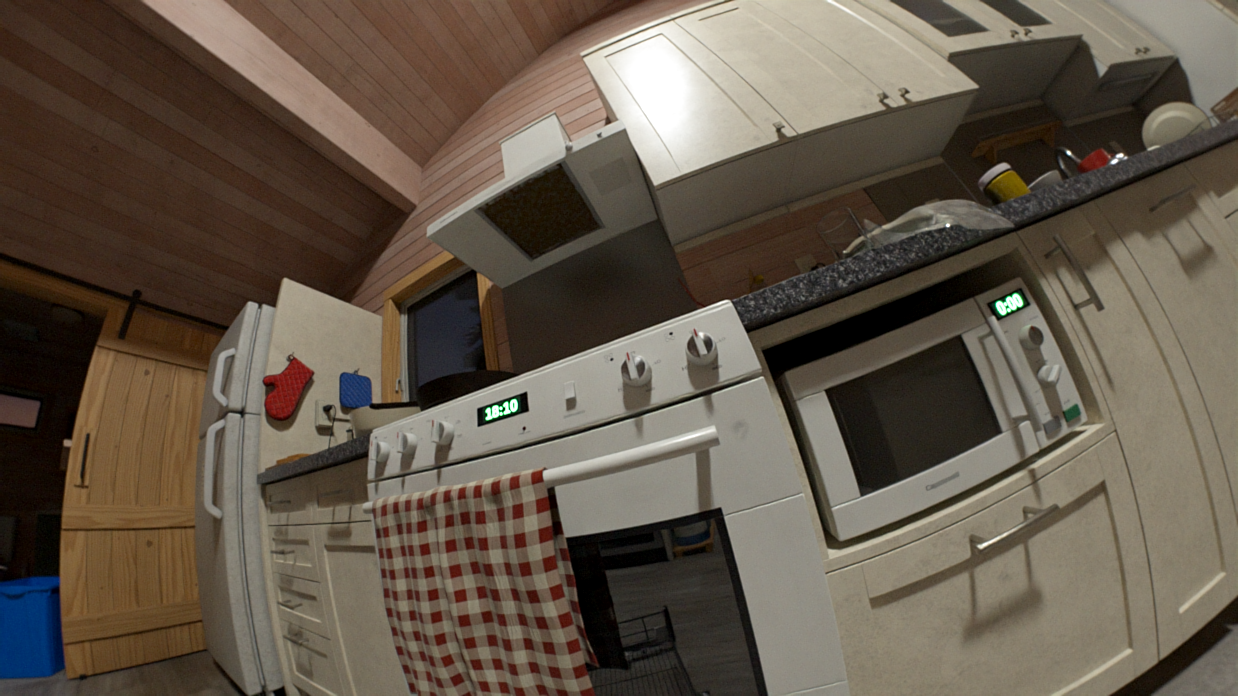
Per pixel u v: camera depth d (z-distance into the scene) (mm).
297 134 1201
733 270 1080
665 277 1162
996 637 204
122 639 484
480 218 1023
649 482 381
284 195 1532
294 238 1742
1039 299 287
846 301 402
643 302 1168
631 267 1222
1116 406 191
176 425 1119
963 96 585
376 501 459
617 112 1014
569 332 1247
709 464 361
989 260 332
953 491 291
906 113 669
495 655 328
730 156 807
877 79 688
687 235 1126
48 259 551
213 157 1089
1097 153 278
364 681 533
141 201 890
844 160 858
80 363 1373
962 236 319
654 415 400
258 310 1087
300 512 752
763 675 266
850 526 336
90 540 541
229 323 1600
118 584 580
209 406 1037
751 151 796
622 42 1152
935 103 624
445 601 371
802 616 274
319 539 689
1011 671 175
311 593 662
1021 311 293
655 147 908
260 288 1737
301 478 783
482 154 1834
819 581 279
